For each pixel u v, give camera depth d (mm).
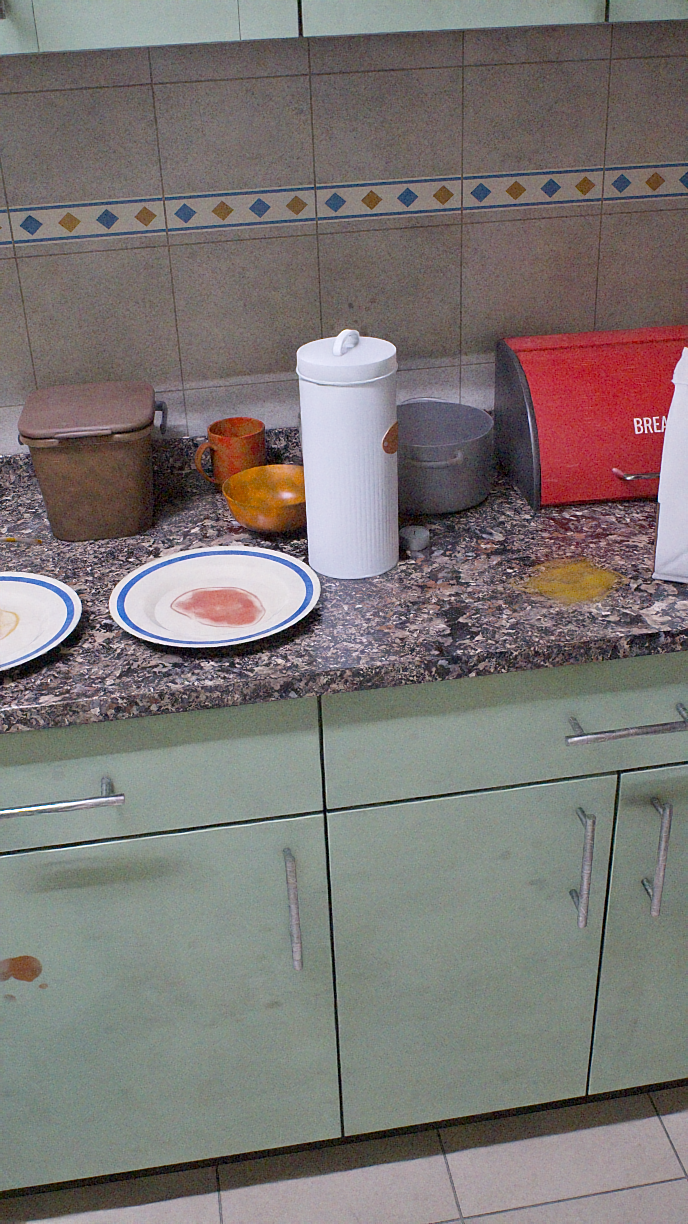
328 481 1371
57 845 1333
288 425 1736
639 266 1705
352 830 1381
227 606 1370
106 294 1605
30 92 1471
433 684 1301
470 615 1339
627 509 1567
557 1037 1613
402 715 1314
